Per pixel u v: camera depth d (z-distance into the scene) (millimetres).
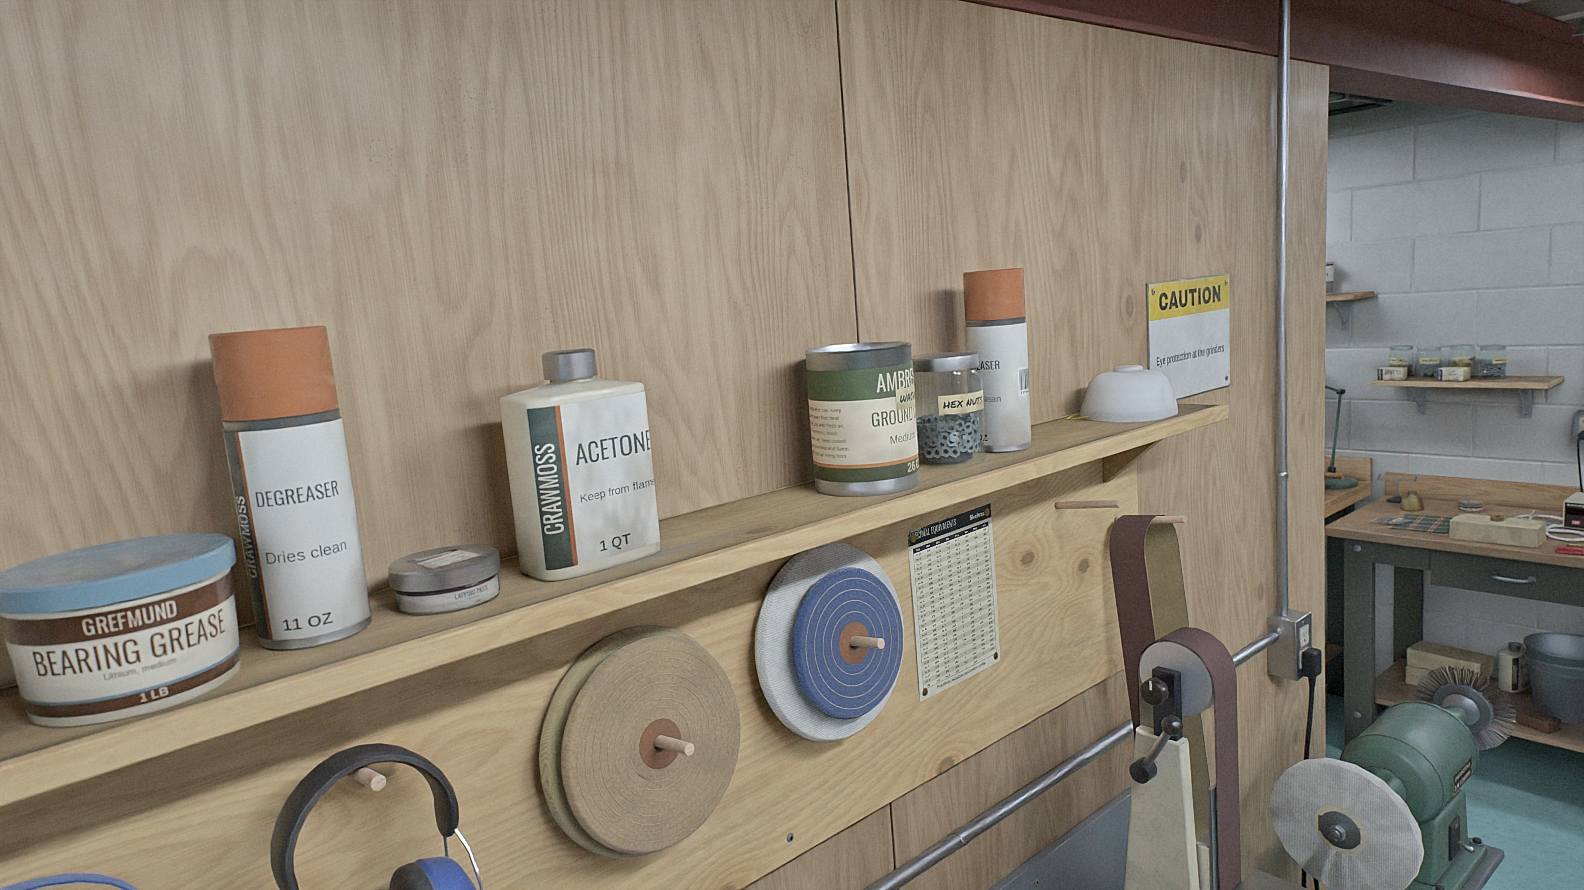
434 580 676
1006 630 1255
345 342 733
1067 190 1315
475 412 801
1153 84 1434
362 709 738
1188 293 1534
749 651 979
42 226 617
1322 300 1865
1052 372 1320
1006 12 1207
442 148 771
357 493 746
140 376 653
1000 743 1298
